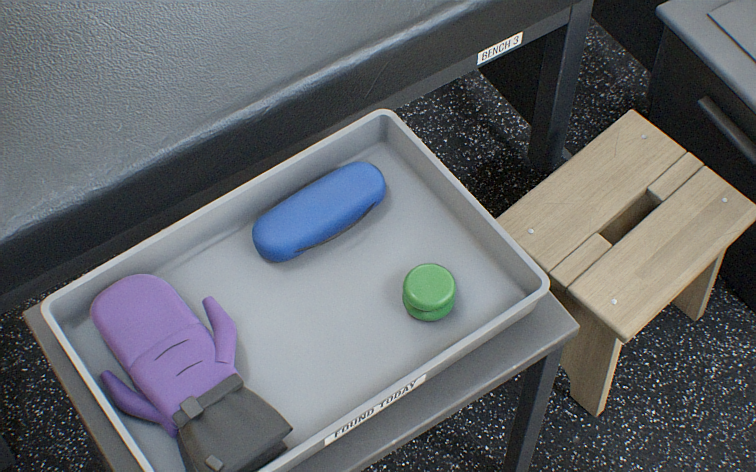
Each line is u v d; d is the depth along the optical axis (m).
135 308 1.204
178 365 1.170
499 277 1.282
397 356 1.230
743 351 1.734
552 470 1.634
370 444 1.181
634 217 1.722
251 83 1.359
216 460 1.116
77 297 1.230
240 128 1.348
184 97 1.345
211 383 1.161
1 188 1.277
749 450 1.648
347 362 1.226
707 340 1.744
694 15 1.582
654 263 1.498
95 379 1.209
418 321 1.252
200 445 1.127
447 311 1.246
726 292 1.789
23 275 1.313
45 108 1.336
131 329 1.190
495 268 1.287
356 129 1.333
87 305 1.249
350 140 1.340
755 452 1.646
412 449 1.651
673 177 1.571
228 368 1.171
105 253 1.388
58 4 1.426
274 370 1.221
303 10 1.417
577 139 1.945
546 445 1.654
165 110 1.335
